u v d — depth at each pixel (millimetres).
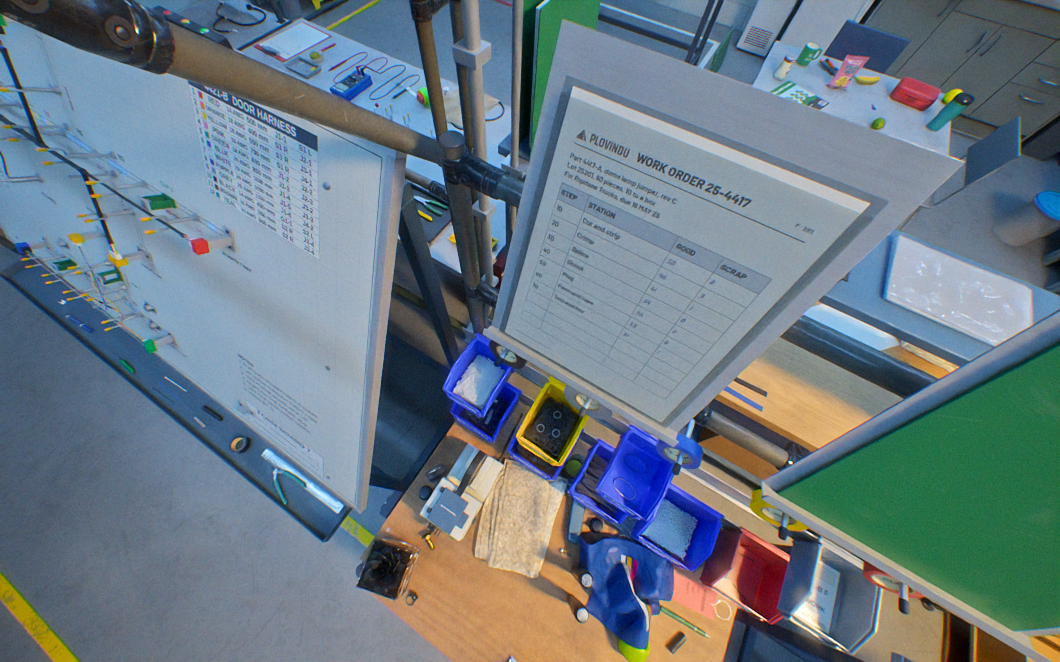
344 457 947
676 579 959
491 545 954
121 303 1186
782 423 1167
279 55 1872
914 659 1585
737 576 885
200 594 1592
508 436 1107
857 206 240
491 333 461
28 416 1894
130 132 745
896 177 225
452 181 432
